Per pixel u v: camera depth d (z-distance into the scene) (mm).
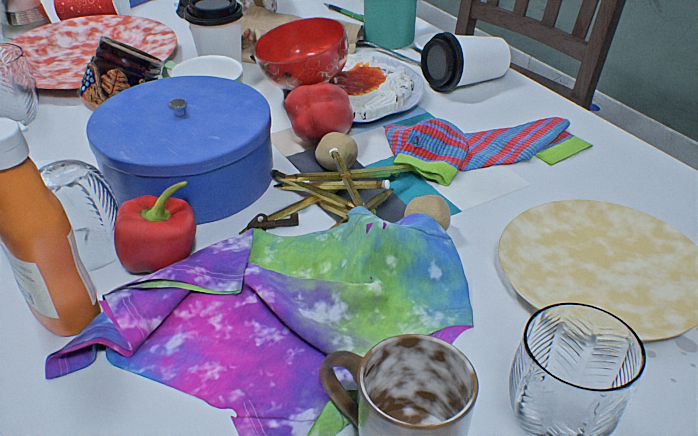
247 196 729
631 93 2135
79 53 1049
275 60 913
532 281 629
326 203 720
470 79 927
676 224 708
